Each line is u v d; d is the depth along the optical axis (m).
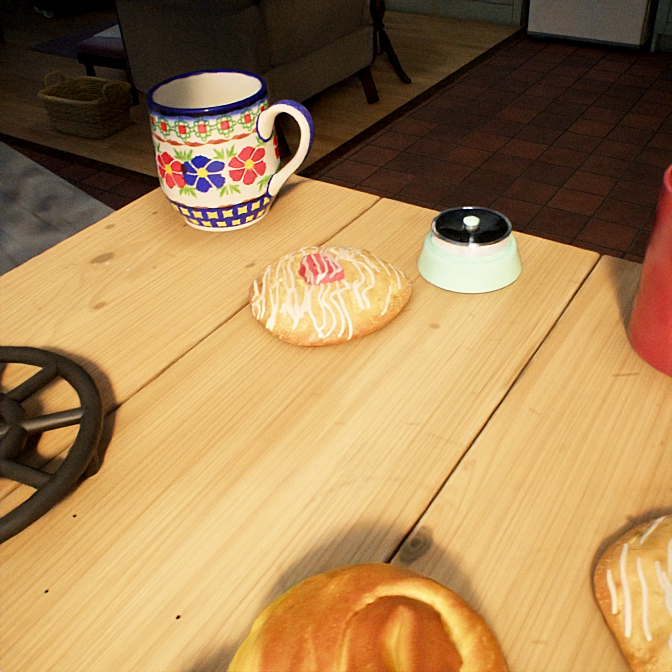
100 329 0.441
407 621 0.230
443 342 0.416
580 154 2.704
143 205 0.570
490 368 0.396
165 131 0.480
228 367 0.407
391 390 0.386
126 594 0.295
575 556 0.300
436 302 0.448
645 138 2.795
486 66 3.554
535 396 0.377
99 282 0.483
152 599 0.293
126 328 0.441
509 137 2.856
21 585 0.300
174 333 0.435
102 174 2.757
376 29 3.394
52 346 0.430
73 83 3.192
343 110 3.167
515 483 0.332
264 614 0.252
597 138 2.814
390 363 0.403
